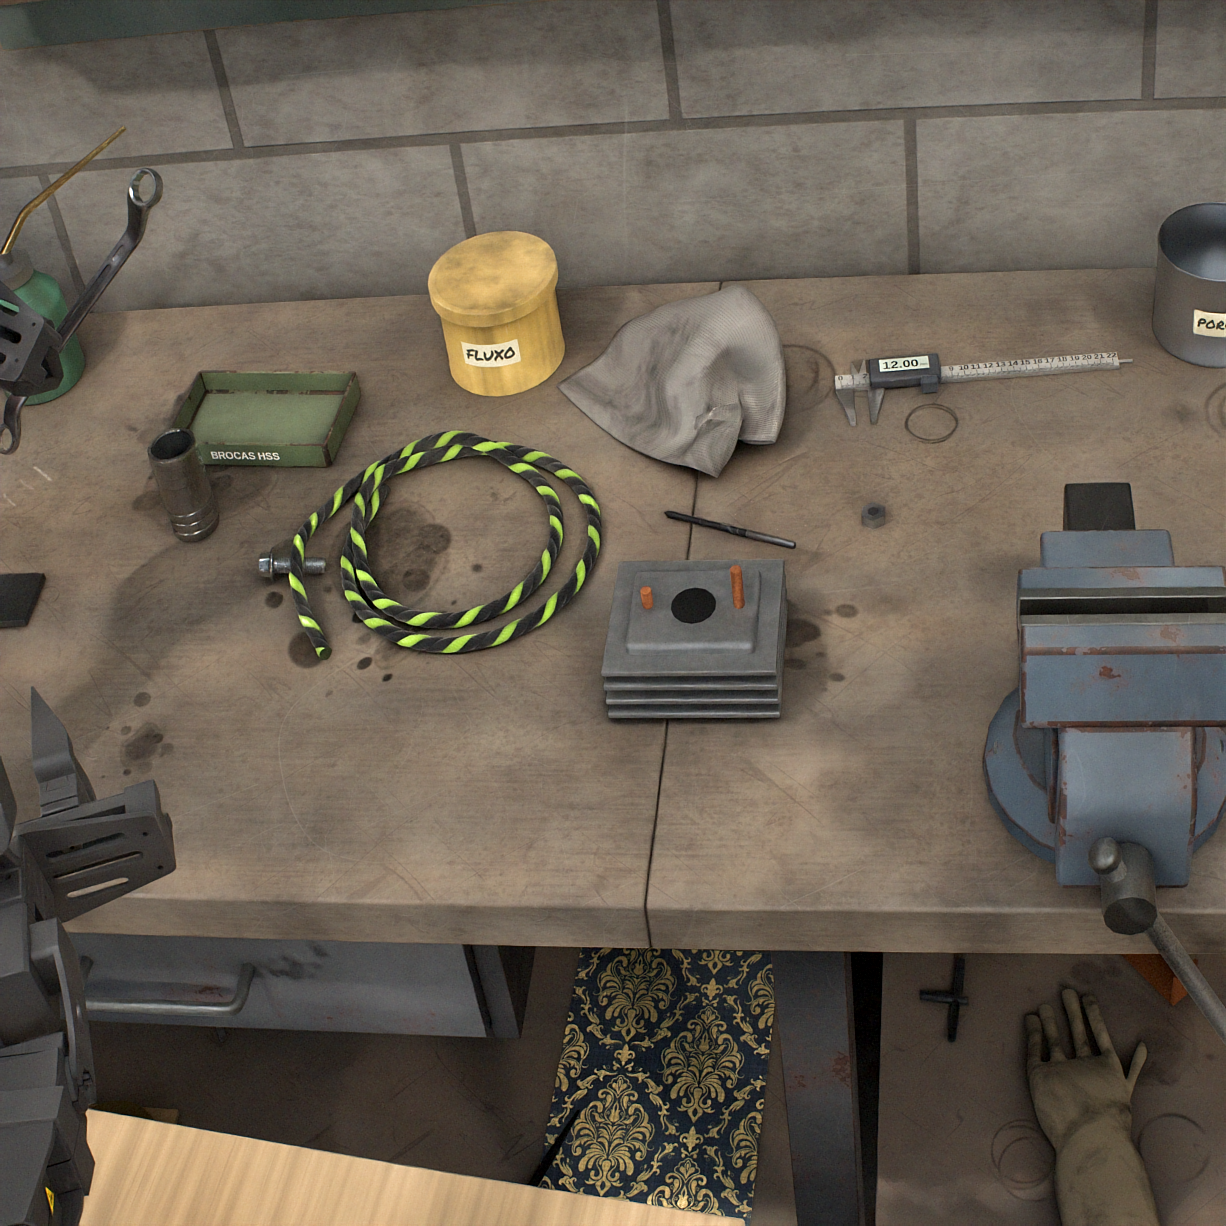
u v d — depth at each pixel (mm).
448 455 1506
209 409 1602
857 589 1352
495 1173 1837
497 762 1286
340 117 1616
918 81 1526
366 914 1228
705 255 1659
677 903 1185
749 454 1469
